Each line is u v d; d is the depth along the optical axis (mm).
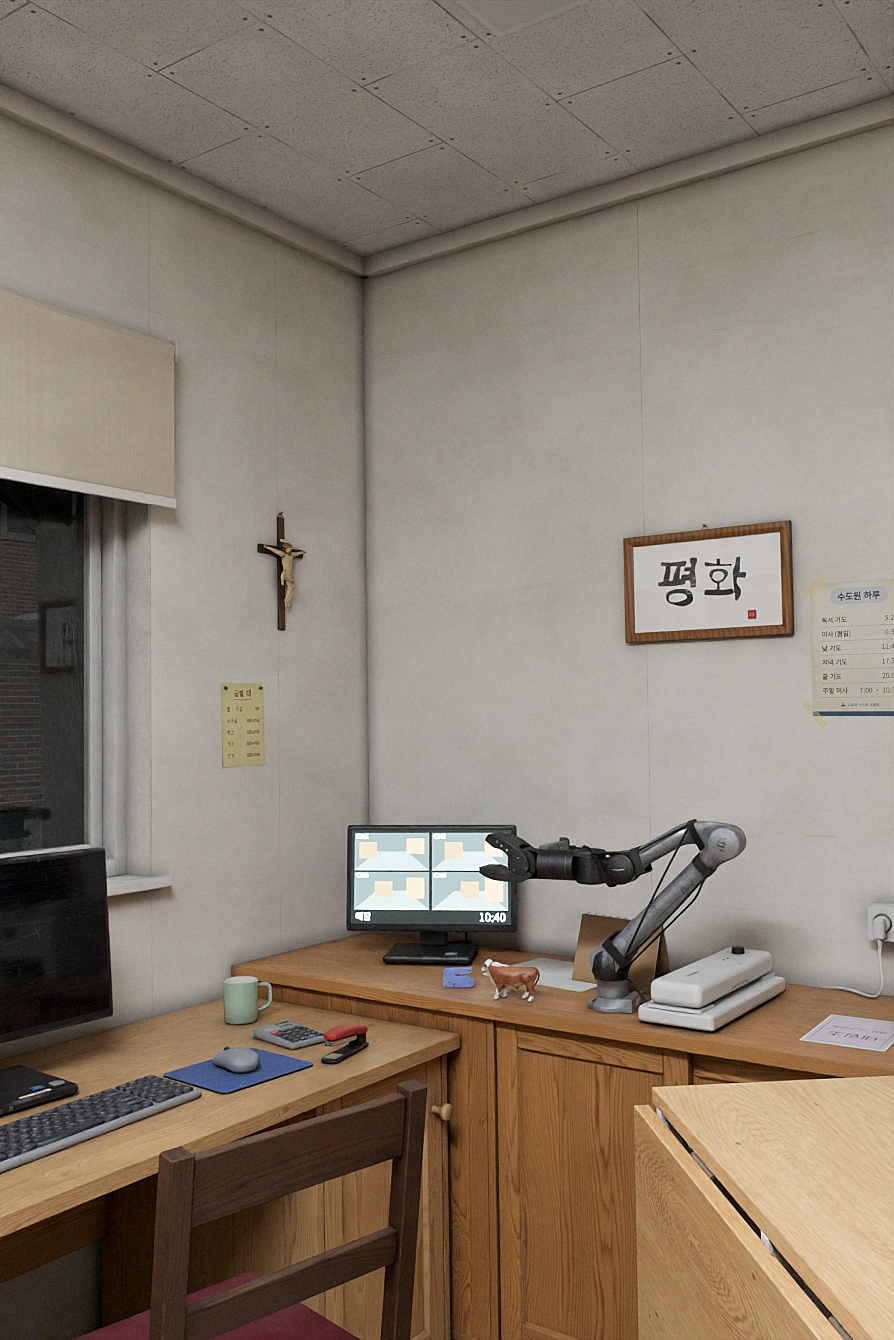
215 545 2946
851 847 2597
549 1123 2431
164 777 2786
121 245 2737
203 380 2932
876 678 2574
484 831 3004
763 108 2605
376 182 2940
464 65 2416
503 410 3161
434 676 3274
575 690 3012
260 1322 1835
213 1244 2350
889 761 2554
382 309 3414
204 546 2915
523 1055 2471
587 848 2495
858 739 2594
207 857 2888
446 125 2661
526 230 3123
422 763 3290
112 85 2472
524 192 3008
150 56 2366
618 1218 2334
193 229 2922
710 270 2824
